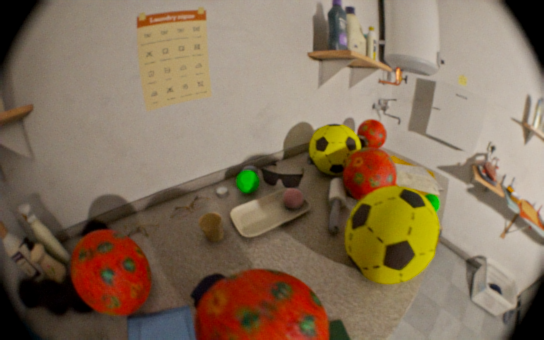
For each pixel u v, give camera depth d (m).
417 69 0.701
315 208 0.498
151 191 0.500
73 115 0.246
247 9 0.395
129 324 0.177
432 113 0.897
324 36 0.605
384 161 0.404
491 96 0.451
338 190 0.485
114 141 0.364
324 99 0.785
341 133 0.534
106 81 0.278
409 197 0.223
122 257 0.193
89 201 0.359
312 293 0.173
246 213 0.481
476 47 0.383
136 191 0.465
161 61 0.351
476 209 0.766
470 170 0.793
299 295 0.155
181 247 0.376
